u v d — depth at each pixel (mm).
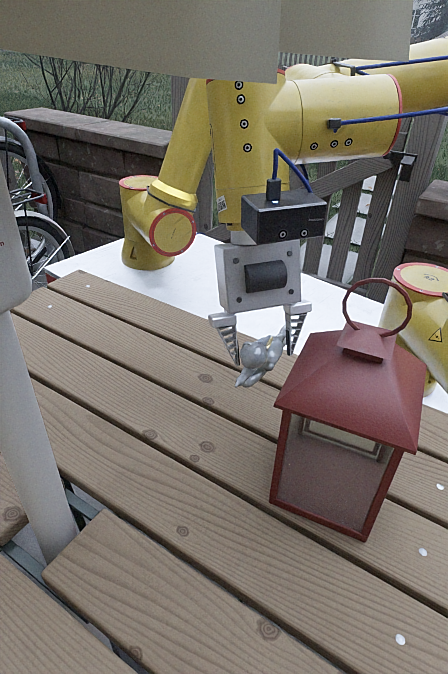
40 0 89
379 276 1688
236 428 557
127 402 587
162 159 1942
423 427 570
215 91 415
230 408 585
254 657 358
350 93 421
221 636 369
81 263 1187
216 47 89
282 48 168
